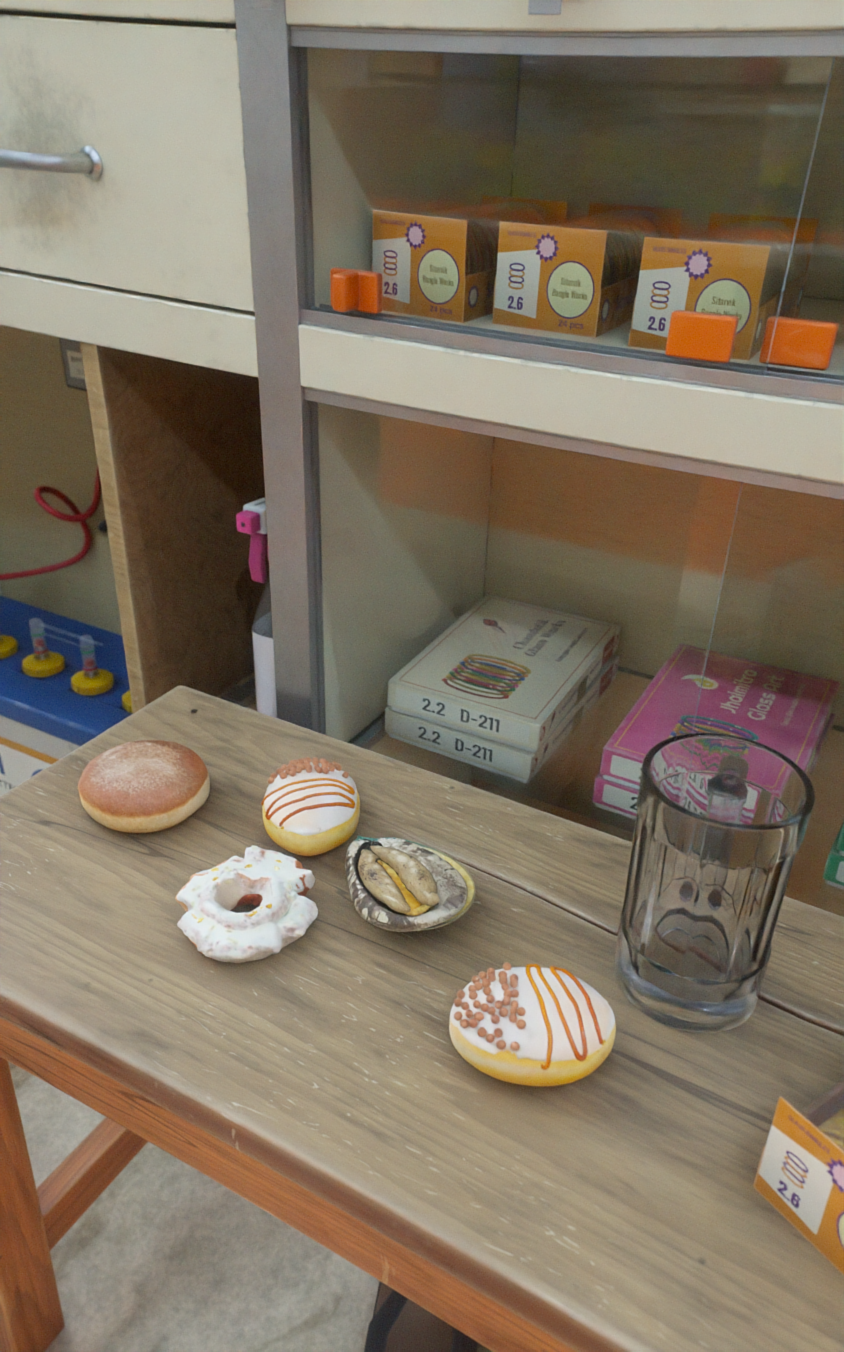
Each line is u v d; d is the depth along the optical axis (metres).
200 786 0.752
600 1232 0.498
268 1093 0.557
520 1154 0.531
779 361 0.601
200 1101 0.553
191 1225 1.020
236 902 0.664
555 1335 0.479
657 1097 0.564
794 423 0.593
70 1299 0.962
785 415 0.594
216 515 1.019
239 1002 0.610
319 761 0.772
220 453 1.000
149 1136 0.629
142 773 0.735
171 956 0.640
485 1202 0.509
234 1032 0.591
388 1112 0.549
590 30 0.562
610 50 0.564
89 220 0.780
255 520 0.870
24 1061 0.669
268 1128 0.539
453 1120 0.546
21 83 0.758
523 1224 0.500
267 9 0.643
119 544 0.921
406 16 0.605
